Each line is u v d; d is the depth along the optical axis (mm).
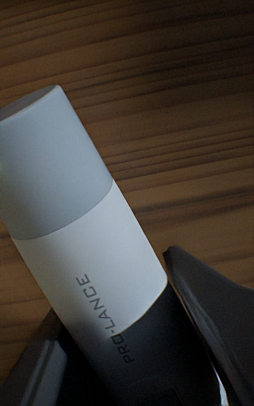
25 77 79
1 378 96
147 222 85
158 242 86
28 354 63
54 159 54
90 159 58
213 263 87
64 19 76
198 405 71
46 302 90
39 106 53
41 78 79
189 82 78
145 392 67
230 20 75
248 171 82
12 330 93
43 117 53
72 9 75
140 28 76
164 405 68
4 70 79
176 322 67
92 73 78
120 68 78
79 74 78
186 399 69
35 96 57
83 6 75
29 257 60
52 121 54
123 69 78
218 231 85
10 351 94
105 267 59
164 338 65
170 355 66
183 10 75
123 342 63
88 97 79
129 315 62
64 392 59
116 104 79
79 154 56
